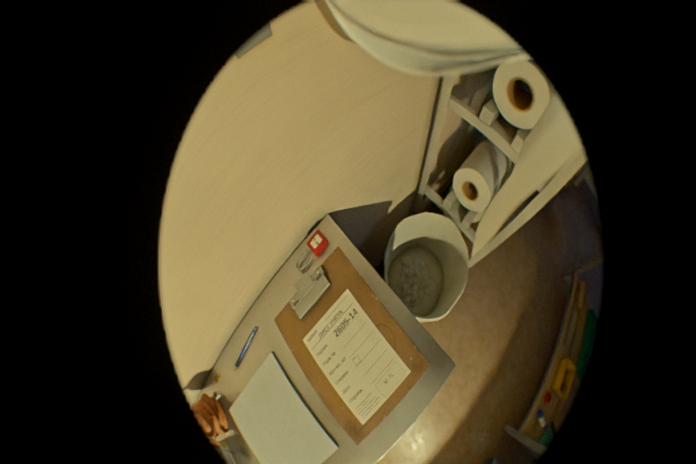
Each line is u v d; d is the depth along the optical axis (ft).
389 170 1.861
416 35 0.191
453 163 4.052
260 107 0.539
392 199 2.432
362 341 1.164
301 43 0.466
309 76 0.619
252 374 1.092
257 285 1.203
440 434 3.264
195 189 0.465
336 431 1.001
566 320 3.081
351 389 1.076
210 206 0.581
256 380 1.059
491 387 3.494
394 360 1.127
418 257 3.430
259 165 0.719
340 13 0.235
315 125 0.849
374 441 0.981
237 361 1.085
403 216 3.367
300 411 1.013
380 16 0.192
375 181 1.779
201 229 0.584
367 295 1.252
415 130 1.723
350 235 2.076
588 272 4.129
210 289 0.793
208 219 0.601
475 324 3.952
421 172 2.677
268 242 1.081
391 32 0.211
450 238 2.639
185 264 0.556
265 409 0.998
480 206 2.218
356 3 0.185
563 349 2.879
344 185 1.422
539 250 4.439
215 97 0.336
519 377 3.479
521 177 0.331
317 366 1.120
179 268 0.523
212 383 1.029
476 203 2.248
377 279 1.293
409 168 2.233
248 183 0.720
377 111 1.142
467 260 2.293
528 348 3.670
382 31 0.219
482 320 3.969
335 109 0.876
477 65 0.275
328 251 1.359
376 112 1.142
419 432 3.310
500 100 1.108
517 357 3.637
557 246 4.470
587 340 2.586
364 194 1.768
